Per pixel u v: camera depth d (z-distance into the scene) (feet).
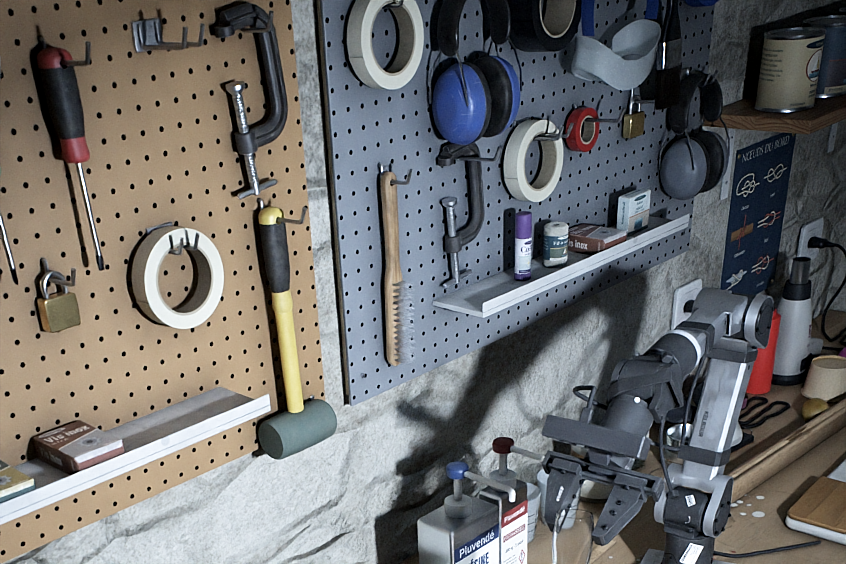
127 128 4.203
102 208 4.229
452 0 4.979
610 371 7.242
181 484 5.010
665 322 7.525
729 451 5.575
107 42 4.051
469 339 5.998
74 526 4.583
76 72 4.004
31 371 4.230
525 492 5.828
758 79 7.347
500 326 6.152
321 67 4.833
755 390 7.915
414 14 4.863
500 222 5.872
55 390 4.325
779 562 6.085
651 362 4.749
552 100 5.857
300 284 5.029
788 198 8.154
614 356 7.218
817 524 6.225
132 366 4.536
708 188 6.799
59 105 3.885
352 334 5.360
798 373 7.996
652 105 6.489
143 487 4.766
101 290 4.331
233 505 5.274
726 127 6.733
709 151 6.698
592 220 6.438
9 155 3.925
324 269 5.211
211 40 4.340
